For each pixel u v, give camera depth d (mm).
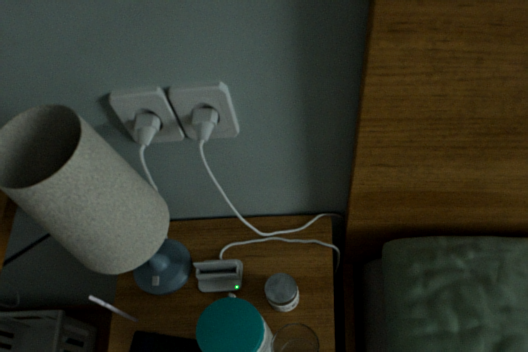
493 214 595
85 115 414
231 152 497
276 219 651
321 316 605
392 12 276
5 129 332
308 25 321
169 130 438
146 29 316
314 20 316
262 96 404
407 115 389
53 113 347
